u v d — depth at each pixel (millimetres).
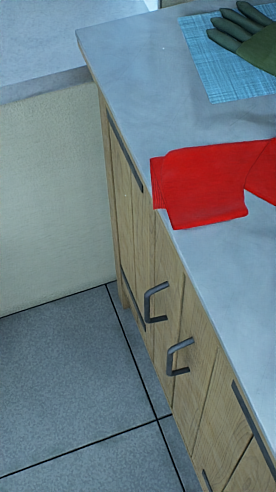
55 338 1540
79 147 1152
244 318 628
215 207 697
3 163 1115
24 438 1404
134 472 1360
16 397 1457
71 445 1394
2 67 947
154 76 827
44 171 1173
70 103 1052
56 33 985
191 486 1342
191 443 1176
